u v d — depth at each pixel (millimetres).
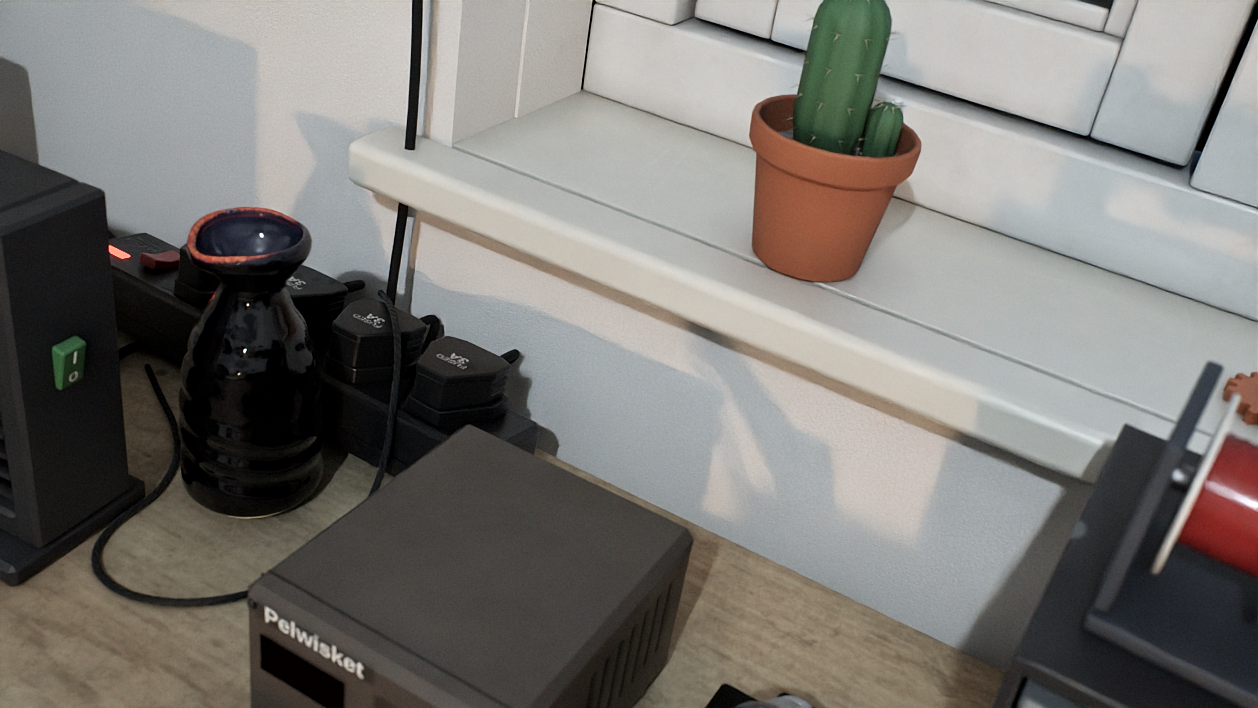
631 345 640
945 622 610
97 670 502
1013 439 507
